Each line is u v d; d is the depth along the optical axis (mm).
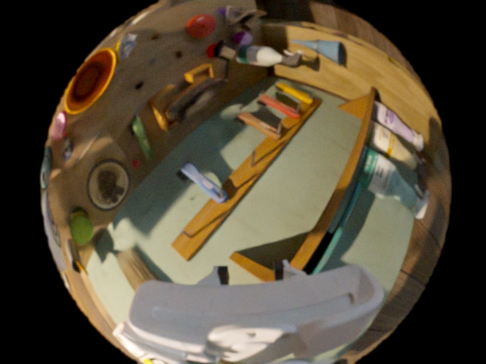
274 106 592
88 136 314
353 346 214
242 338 76
